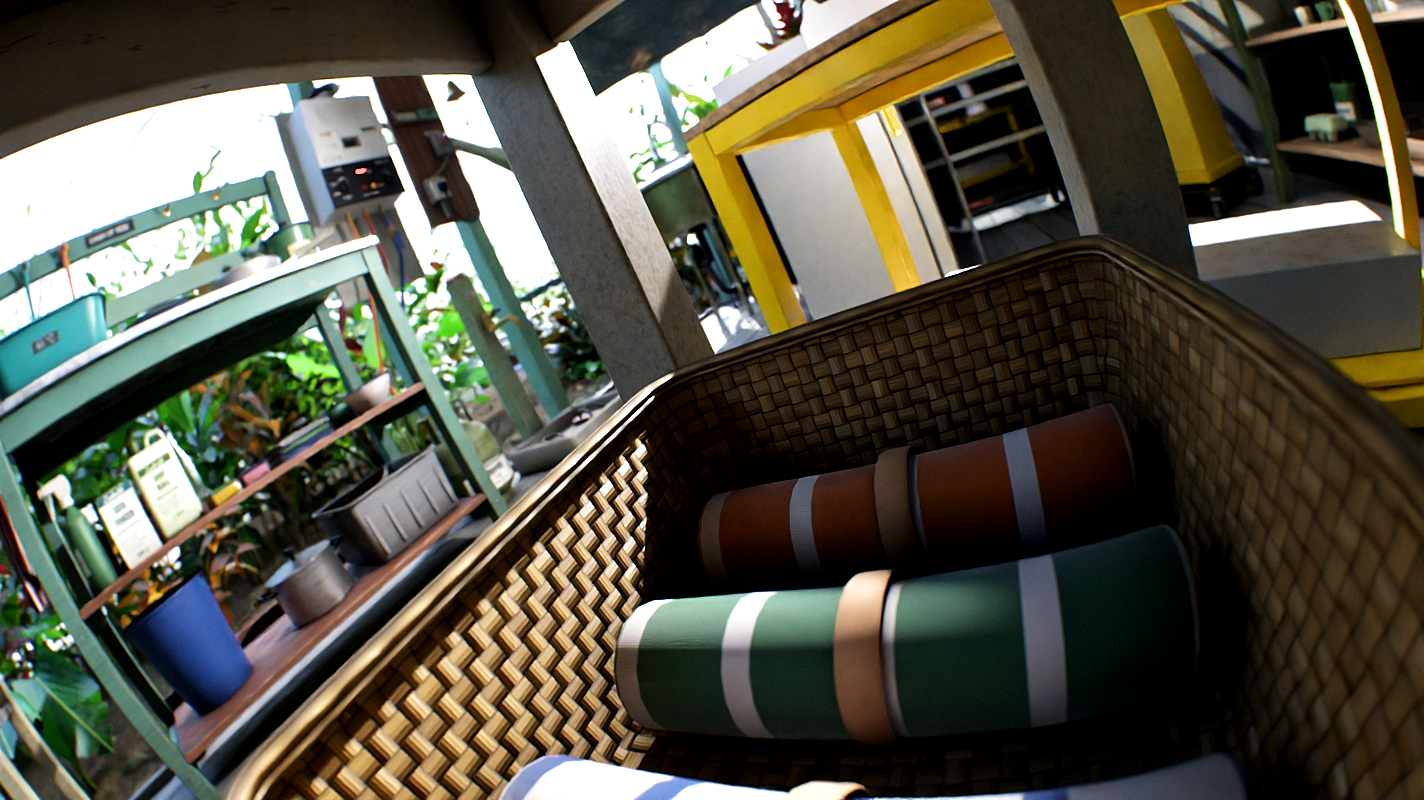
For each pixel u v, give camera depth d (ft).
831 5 1.898
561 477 0.879
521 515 0.785
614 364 1.544
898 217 4.234
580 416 6.835
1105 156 0.850
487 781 0.561
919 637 0.517
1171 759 0.342
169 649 2.060
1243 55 2.681
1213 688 0.372
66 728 2.436
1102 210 0.898
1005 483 0.708
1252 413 0.343
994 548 0.725
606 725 0.755
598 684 0.780
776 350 1.117
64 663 3.029
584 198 1.360
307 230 4.002
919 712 0.498
